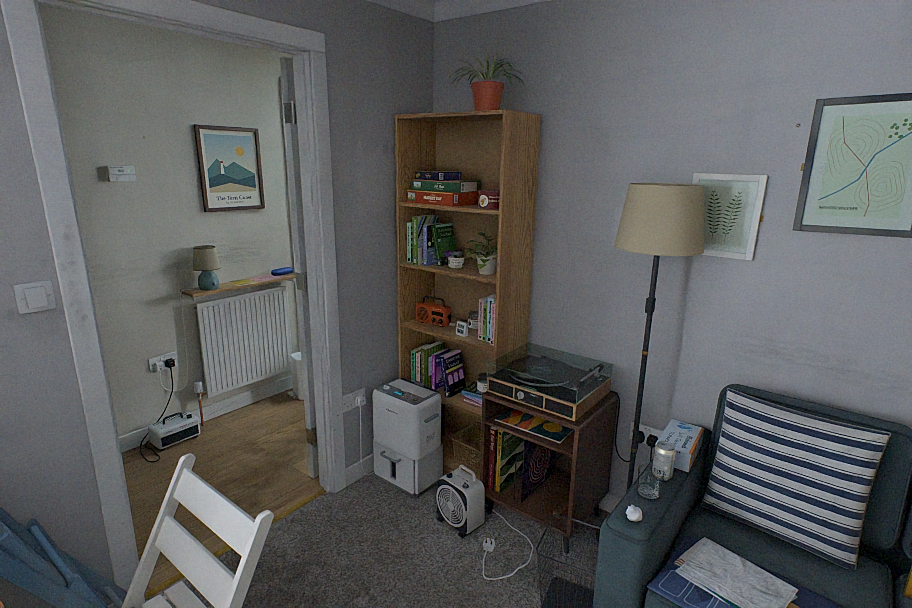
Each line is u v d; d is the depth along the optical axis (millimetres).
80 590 1355
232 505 1292
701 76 1890
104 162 2607
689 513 1836
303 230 2364
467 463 2641
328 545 2235
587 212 2257
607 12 2045
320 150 2152
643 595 1502
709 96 1887
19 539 1480
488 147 2472
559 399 2044
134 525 2346
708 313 2035
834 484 1560
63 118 2453
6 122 1397
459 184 2339
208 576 1266
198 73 2877
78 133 2506
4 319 1464
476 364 2791
